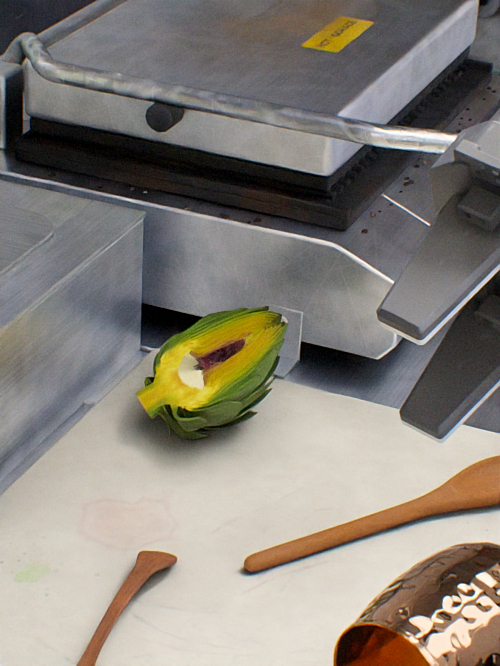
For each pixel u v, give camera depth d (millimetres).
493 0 2187
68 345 1276
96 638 1037
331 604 1104
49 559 1132
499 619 967
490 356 754
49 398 1267
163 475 1222
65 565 1128
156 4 1542
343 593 1114
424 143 1304
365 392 1354
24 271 1253
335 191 1391
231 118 1362
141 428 1273
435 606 962
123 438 1261
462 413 744
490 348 756
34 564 1127
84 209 1345
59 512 1178
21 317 1203
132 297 1358
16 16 1652
